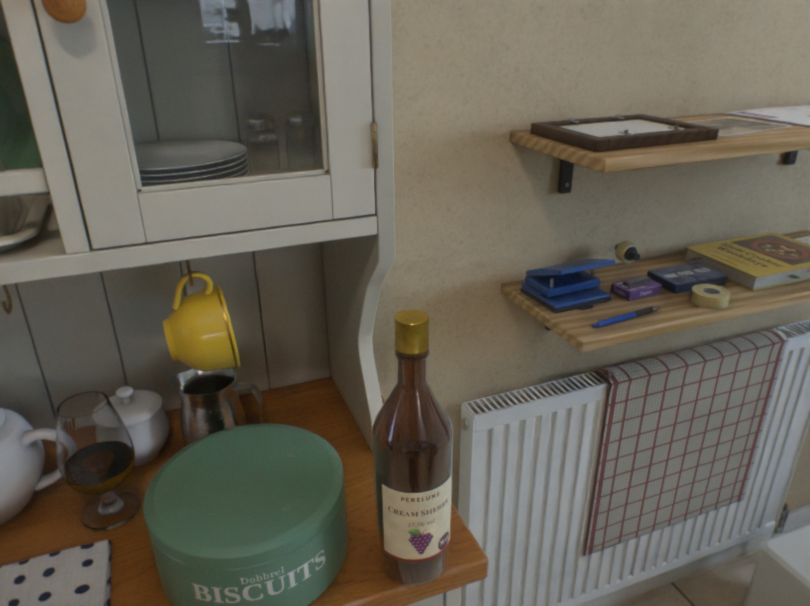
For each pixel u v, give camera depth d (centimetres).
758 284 104.3
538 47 94.0
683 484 138.0
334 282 86.9
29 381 83.0
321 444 69.0
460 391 114.9
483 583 127.0
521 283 108.3
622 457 126.4
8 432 70.3
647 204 113.8
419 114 91.3
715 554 168.3
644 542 142.1
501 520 121.6
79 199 54.2
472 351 112.3
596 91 100.6
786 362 135.9
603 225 111.9
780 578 140.8
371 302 75.0
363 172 61.6
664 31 100.9
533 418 113.3
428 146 93.8
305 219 61.3
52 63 48.8
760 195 123.4
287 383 97.5
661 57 102.6
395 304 102.5
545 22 92.9
